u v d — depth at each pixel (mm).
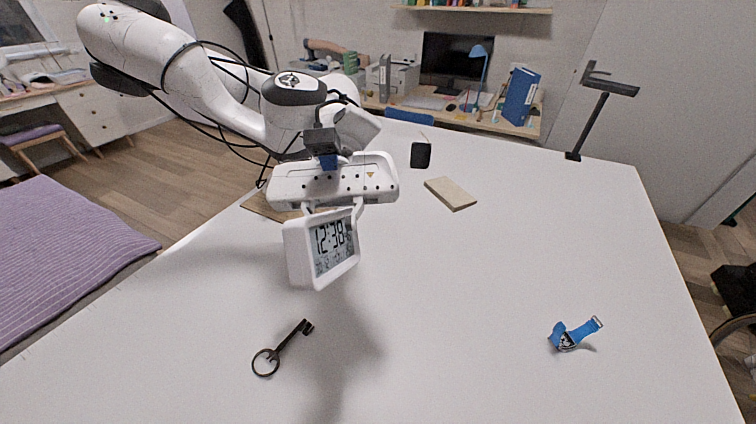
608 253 770
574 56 1893
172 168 2748
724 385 520
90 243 1331
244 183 2537
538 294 672
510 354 565
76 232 1391
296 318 628
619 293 673
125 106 3243
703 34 1472
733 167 1740
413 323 617
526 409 493
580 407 495
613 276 711
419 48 2325
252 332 604
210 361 559
